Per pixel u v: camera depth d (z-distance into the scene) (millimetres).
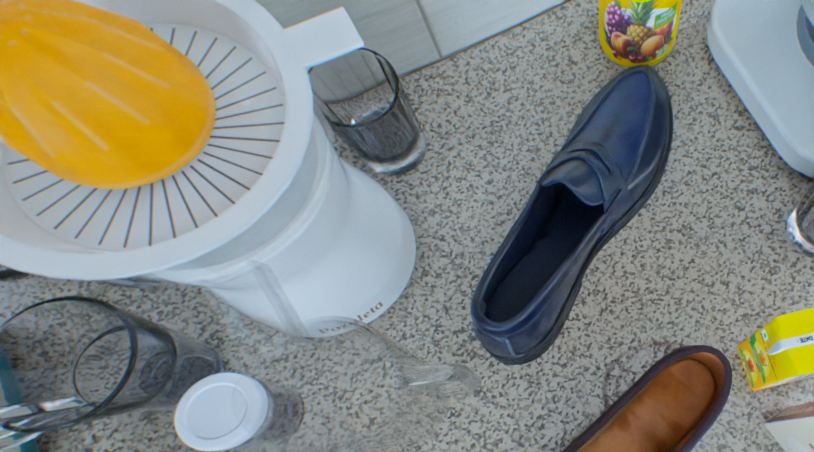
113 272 254
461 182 482
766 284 455
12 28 223
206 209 281
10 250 256
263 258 309
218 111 295
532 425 425
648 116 456
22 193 283
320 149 322
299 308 383
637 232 468
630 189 434
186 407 371
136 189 283
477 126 496
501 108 501
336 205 339
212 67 301
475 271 460
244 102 296
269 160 288
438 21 478
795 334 336
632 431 402
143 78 248
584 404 429
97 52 236
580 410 428
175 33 306
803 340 335
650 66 477
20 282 459
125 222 279
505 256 402
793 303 450
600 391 432
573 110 500
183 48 304
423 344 443
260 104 296
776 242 465
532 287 421
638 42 479
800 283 455
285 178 266
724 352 440
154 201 282
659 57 504
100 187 265
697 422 404
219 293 371
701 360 410
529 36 520
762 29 479
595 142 418
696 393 404
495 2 490
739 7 485
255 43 295
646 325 446
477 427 425
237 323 449
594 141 420
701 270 459
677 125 495
